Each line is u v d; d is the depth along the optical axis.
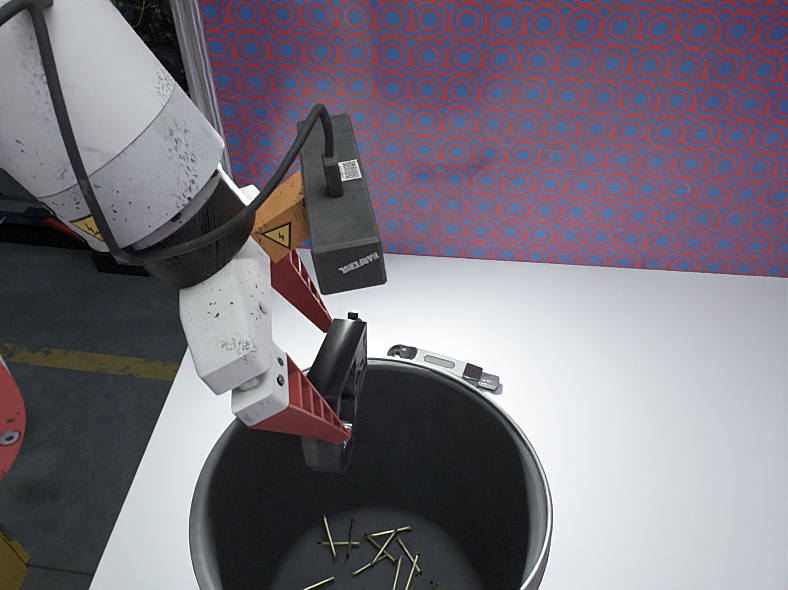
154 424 2.007
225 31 0.933
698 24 0.869
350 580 0.766
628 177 1.036
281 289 0.424
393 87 0.968
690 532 0.816
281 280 0.419
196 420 0.933
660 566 0.786
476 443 0.664
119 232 0.285
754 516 0.831
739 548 0.802
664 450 0.899
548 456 0.892
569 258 1.159
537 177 1.051
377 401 0.691
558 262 1.167
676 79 0.922
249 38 0.937
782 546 0.804
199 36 0.917
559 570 0.783
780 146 0.977
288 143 1.050
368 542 0.798
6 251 2.575
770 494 0.853
